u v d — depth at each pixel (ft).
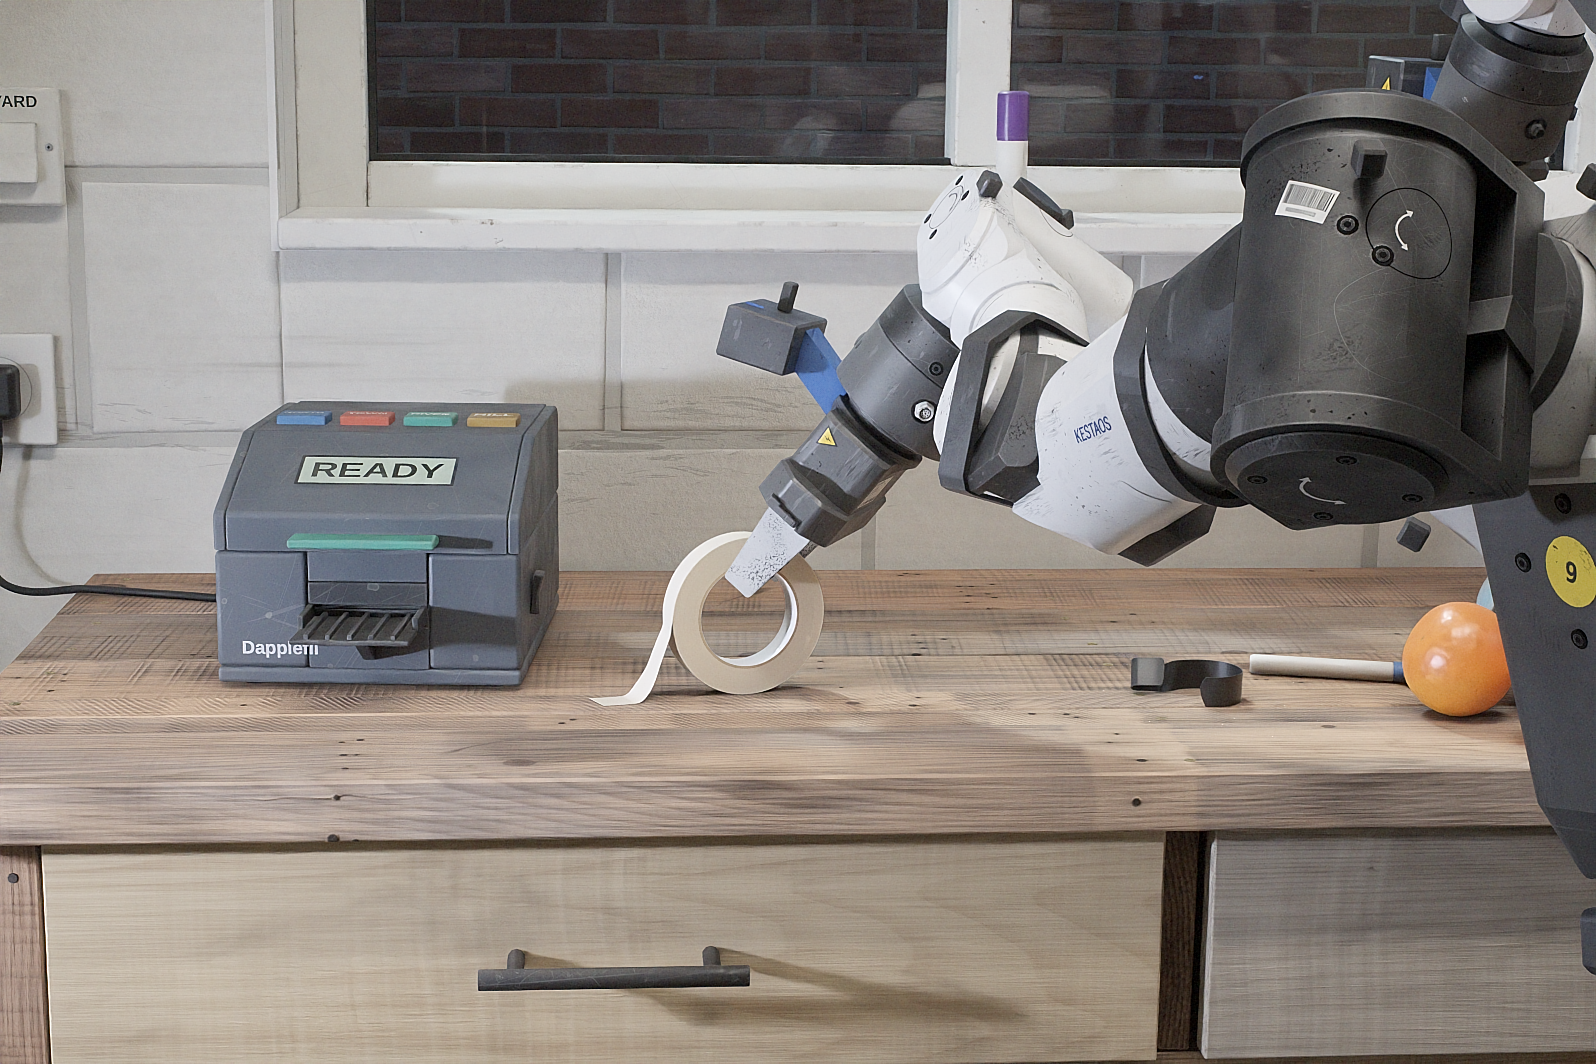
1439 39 5.644
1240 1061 4.856
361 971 4.614
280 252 6.152
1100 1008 4.741
